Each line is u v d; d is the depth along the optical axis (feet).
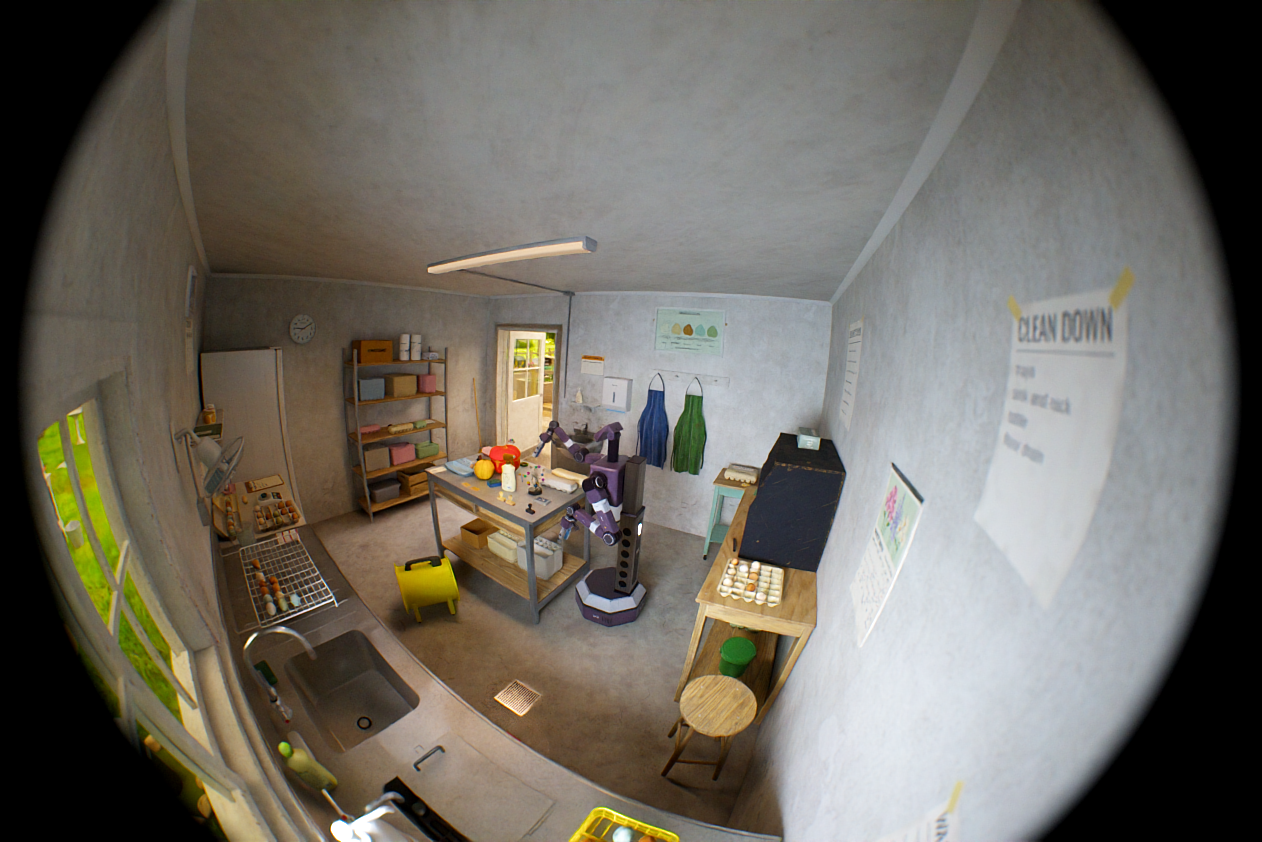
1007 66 0.393
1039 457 0.679
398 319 10.887
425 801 1.027
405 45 1.044
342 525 8.576
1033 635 0.392
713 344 10.611
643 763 3.405
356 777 0.950
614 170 3.016
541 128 2.238
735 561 5.073
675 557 9.999
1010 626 0.535
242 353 4.675
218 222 2.254
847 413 5.228
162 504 0.921
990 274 1.106
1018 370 0.888
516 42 1.239
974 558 0.974
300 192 2.476
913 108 1.208
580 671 5.461
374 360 9.284
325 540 7.520
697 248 5.647
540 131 2.284
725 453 10.763
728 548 5.735
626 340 11.971
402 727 1.705
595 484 6.325
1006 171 0.754
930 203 1.790
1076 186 0.334
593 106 1.954
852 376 5.178
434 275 9.101
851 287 5.745
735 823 1.895
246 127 1.033
